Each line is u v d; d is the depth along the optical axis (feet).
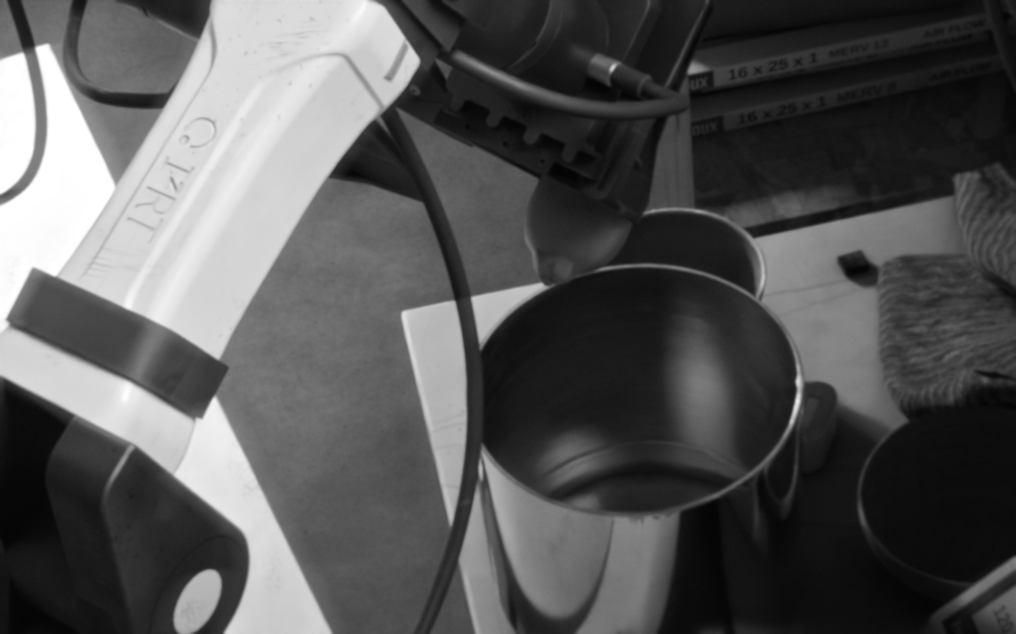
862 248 4.448
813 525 3.977
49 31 9.328
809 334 4.306
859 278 4.392
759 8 5.912
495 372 3.746
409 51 2.815
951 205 4.498
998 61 5.984
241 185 2.680
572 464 4.048
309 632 4.132
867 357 4.243
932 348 4.196
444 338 4.430
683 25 3.285
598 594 3.531
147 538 2.620
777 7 5.912
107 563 2.599
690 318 3.802
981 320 4.218
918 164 5.798
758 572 3.579
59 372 2.625
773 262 4.455
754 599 3.618
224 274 2.705
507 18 3.020
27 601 2.820
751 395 3.824
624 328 3.852
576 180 3.291
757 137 5.953
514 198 8.270
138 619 2.661
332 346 7.863
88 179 5.108
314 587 7.119
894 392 4.104
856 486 4.025
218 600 2.794
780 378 3.693
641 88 3.177
